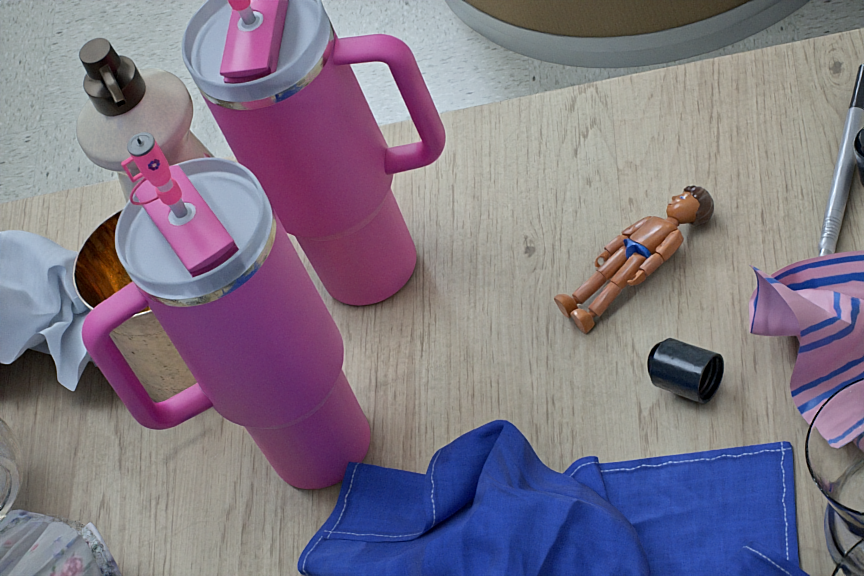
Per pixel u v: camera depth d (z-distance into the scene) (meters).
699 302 1.214
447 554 1.104
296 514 1.206
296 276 1.098
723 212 1.246
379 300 1.273
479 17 2.561
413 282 1.279
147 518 1.233
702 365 1.155
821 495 1.123
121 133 1.226
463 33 2.607
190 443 1.255
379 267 1.253
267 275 1.072
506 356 1.229
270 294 1.079
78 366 1.258
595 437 1.182
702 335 1.201
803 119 1.269
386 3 2.673
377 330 1.265
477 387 1.222
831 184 1.225
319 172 1.171
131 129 1.225
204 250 1.048
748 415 1.163
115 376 1.101
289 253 1.091
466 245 1.284
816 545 1.107
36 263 1.304
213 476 1.237
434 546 1.112
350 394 1.190
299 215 1.197
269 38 1.123
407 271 1.274
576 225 1.270
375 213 1.220
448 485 1.157
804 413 1.141
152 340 1.216
